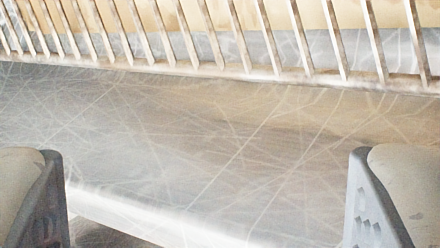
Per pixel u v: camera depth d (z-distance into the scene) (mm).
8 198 90
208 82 248
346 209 106
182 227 191
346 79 180
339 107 203
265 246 168
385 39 201
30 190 93
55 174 101
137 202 205
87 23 305
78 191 228
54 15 321
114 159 231
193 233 188
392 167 96
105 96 278
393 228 86
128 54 246
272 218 173
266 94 226
